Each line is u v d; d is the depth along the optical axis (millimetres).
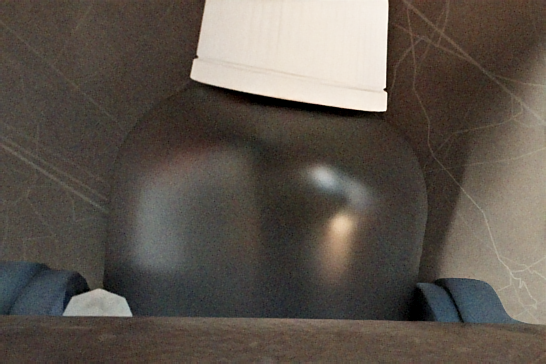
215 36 82
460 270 123
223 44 82
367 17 85
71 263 118
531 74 106
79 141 107
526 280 125
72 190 111
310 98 82
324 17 81
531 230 120
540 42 104
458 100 108
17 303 78
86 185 111
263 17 80
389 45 103
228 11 82
